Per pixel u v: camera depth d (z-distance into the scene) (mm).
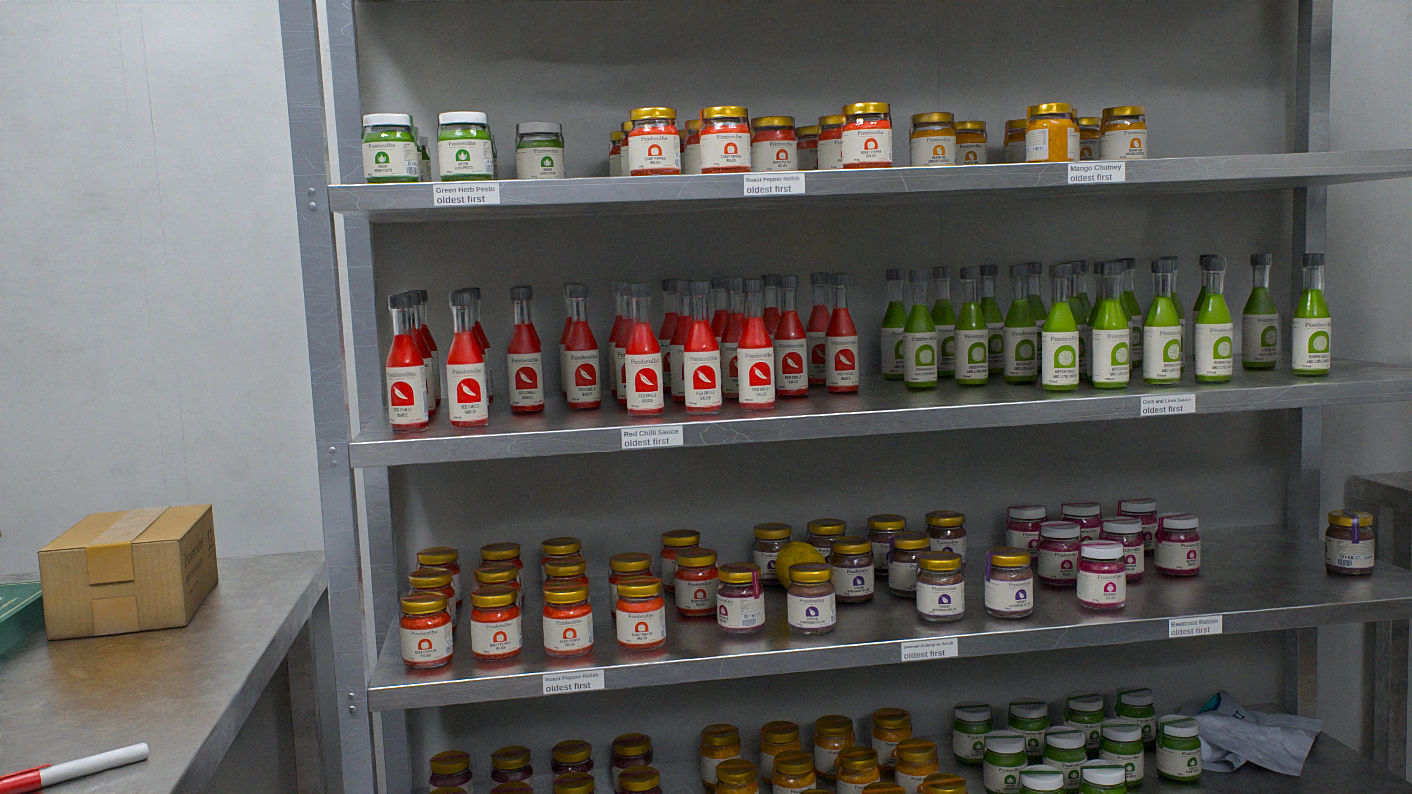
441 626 1520
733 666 1523
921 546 1732
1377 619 1651
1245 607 1636
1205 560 1877
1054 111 1619
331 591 1437
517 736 1944
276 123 1783
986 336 1718
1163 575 1803
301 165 1377
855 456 1974
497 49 1817
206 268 1791
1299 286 1994
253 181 1787
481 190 1409
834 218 1923
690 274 1899
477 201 1410
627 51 1845
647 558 1686
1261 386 1596
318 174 1381
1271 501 2094
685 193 1445
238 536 1843
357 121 1732
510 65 1822
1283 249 2044
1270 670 2132
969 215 1956
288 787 1898
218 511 1834
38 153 1740
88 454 1797
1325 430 2094
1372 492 2037
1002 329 1852
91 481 1802
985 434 2003
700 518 1947
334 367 1408
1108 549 1634
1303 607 1632
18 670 1337
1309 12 1934
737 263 1908
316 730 1812
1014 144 1815
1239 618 1620
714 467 1941
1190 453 2062
